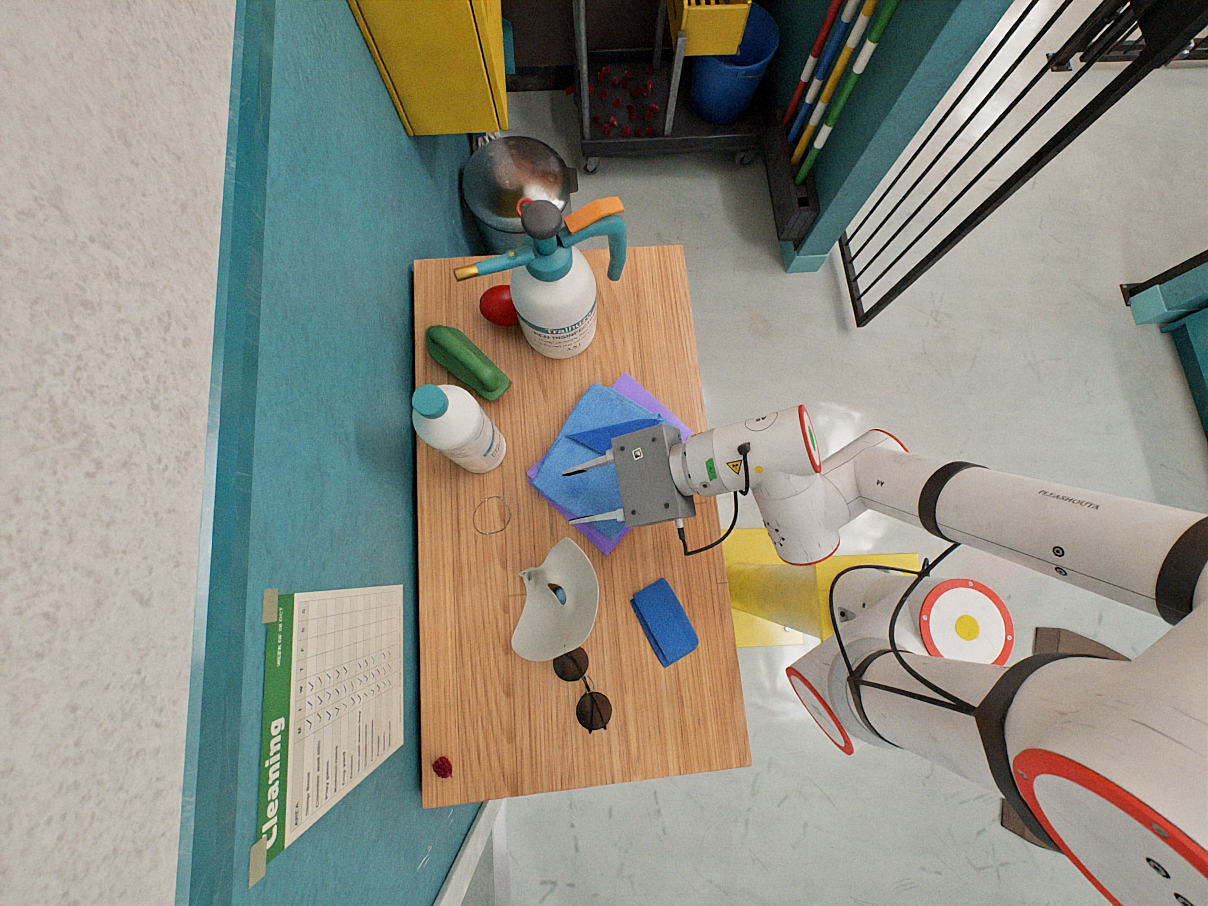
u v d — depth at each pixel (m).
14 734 0.240
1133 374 1.791
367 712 0.584
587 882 1.394
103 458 0.296
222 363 0.394
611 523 0.751
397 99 0.852
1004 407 1.742
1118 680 0.262
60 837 0.256
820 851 1.438
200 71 0.404
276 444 0.460
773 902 1.406
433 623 0.739
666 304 0.860
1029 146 1.970
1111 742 0.230
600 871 1.401
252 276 0.438
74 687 0.269
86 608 0.279
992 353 1.781
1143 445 1.738
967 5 0.939
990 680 0.360
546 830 1.415
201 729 0.343
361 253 0.679
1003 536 0.421
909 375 1.749
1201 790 0.202
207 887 0.336
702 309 1.761
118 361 0.311
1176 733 0.220
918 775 1.491
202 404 0.376
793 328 1.764
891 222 1.870
